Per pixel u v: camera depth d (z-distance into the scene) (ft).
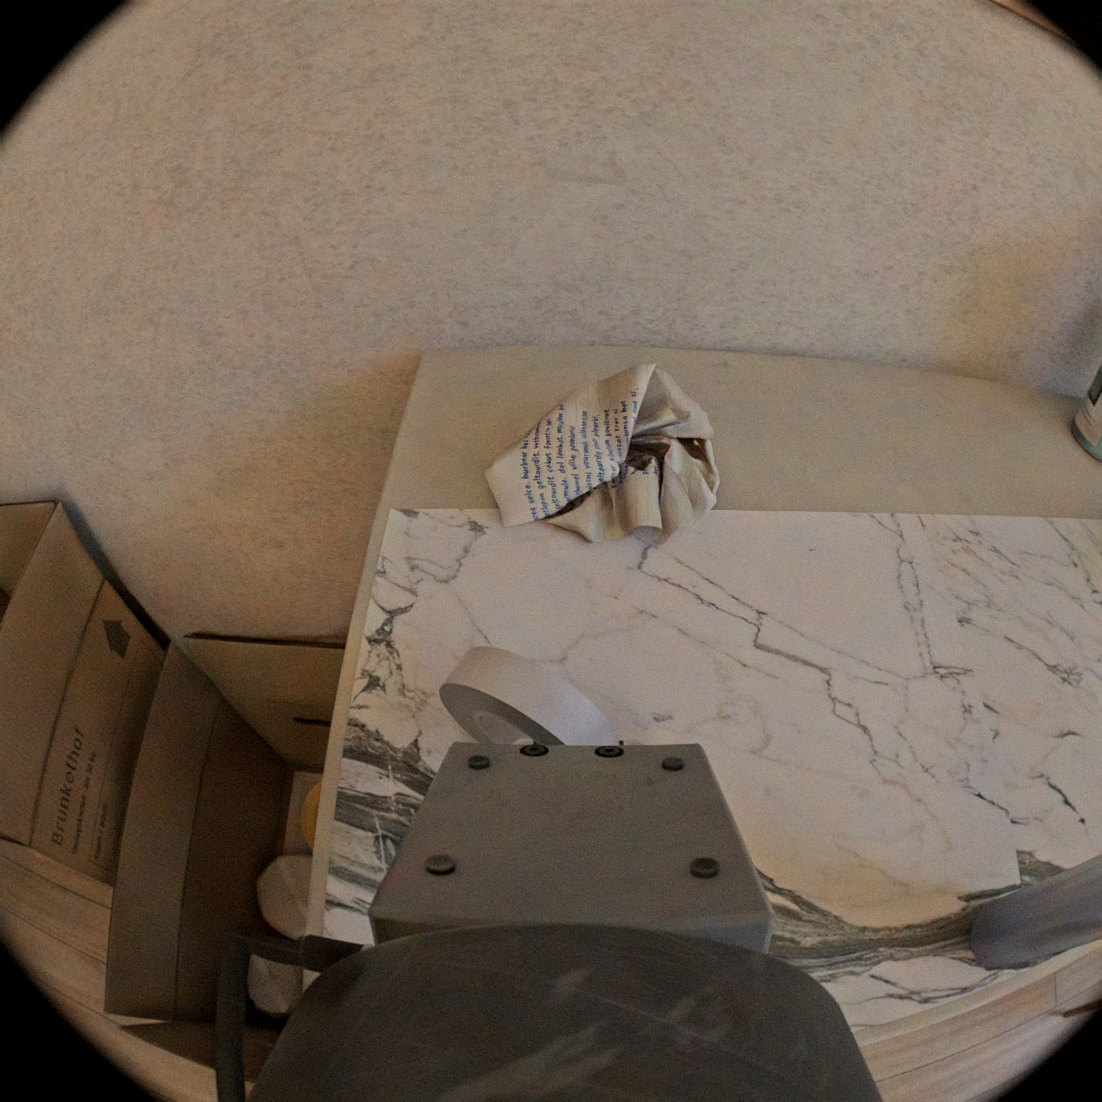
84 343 1.505
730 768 0.902
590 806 0.470
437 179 1.280
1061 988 2.537
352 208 1.319
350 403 1.790
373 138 1.181
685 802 0.472
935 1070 2.381
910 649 1.028
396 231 1.379
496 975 0.204
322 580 2.465
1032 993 2.589
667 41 1.017
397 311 1.560
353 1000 0.200
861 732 0.931
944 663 1.006
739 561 1.153
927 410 1.481
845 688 0.983
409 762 0.901
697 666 1.015
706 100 1.126
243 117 1.079
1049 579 1.124
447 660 1.016
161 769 2.416
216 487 2.041
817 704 0.967
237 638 2.853
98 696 2.142
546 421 1.197
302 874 3.170
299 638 2.826
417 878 0.358
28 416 1.693
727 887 0.349
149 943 1.918
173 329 1.525
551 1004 0.185
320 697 3.034
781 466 1.321
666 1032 0.172
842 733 0.931
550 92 1.121
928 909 0.725
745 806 0.861
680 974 0.208
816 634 1.052
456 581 1.117
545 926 0.237
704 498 1.197
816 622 1.068
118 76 0.883
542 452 1.157
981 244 1.324
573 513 1.161
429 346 1.651
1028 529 1.217
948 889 0.741
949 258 1.376
